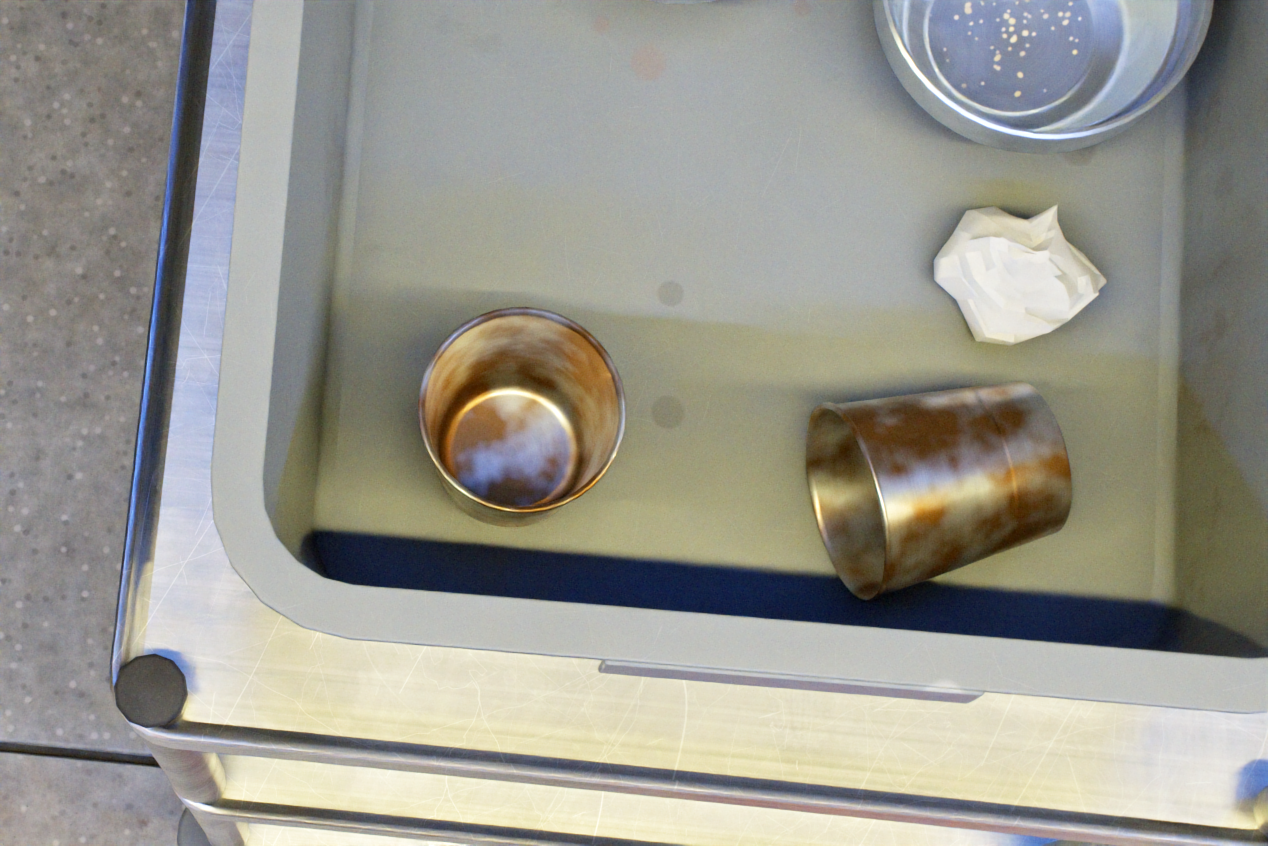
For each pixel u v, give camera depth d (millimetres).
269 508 877
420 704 1002
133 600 1004
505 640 856
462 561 1009
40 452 1913
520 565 1009
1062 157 1043
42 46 1974
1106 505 1016
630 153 1042
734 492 1015
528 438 1014
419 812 1323
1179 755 1002
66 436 1916
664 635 857
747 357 1026
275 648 1006
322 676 1004
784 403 1022
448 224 1035
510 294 1030
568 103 1045
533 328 964
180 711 978
